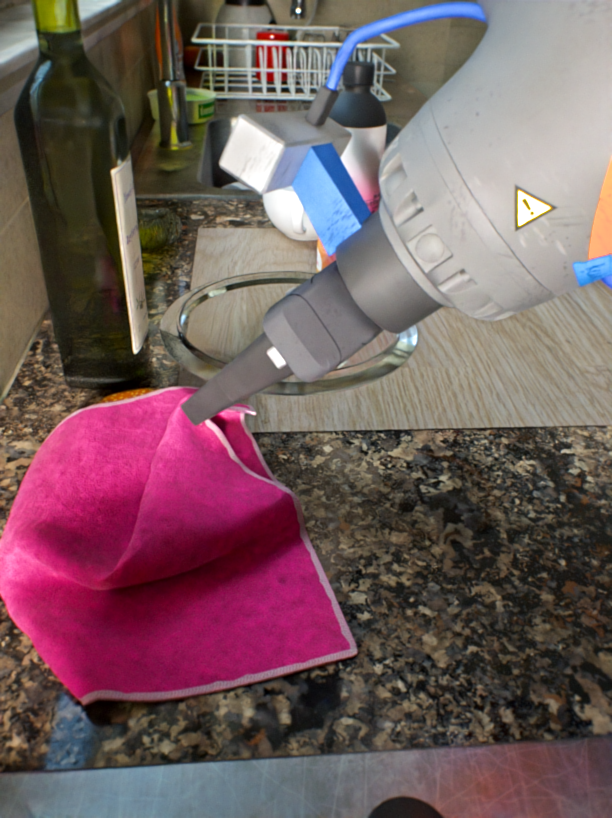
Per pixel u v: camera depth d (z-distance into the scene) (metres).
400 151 0.283
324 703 0.315
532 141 0.241
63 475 0.396
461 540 0.405
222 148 1.349
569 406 0.525
